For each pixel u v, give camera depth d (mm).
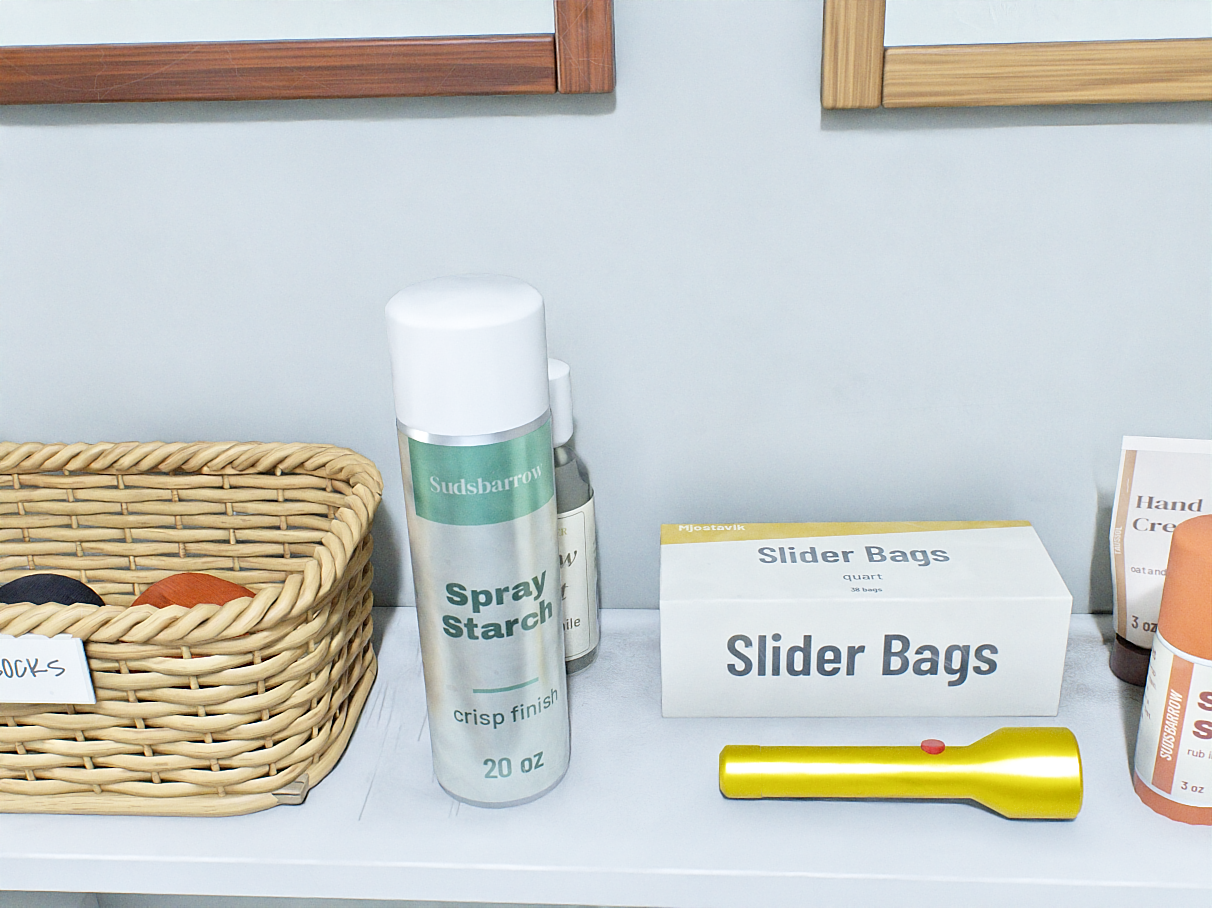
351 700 668
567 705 621
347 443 735
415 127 658
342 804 611
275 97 640
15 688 562
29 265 704
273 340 712
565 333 698
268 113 660
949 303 676
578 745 646
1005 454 708
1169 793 578
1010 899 556
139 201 685
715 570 661
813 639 640
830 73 615
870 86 616
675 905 571
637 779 620
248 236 688
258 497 716
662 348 697
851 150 647
